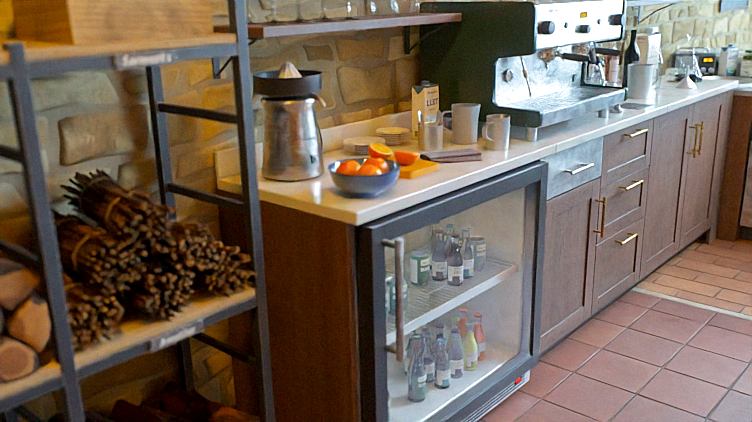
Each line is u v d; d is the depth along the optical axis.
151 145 2.026
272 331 2.179
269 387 1.934
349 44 2.524
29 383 1.436
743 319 3.277
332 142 2.507
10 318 1.416
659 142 3.353
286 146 2.097
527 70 2.758
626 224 3.213
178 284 1.661
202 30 1.626
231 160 2.196
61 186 1.799
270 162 2.126
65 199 1.862
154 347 1.630
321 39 2.433
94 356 1.533
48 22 1.490
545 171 2.477
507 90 2.678
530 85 2.795
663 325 3.237
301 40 2.367
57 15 1.453
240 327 2.288
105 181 1.764
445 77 2.708
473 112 2.539
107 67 1.435
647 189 3.328
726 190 4.193
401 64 2.751
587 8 2.688
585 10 2.680
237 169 2.219
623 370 2.871
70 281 1.631
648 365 2.904
